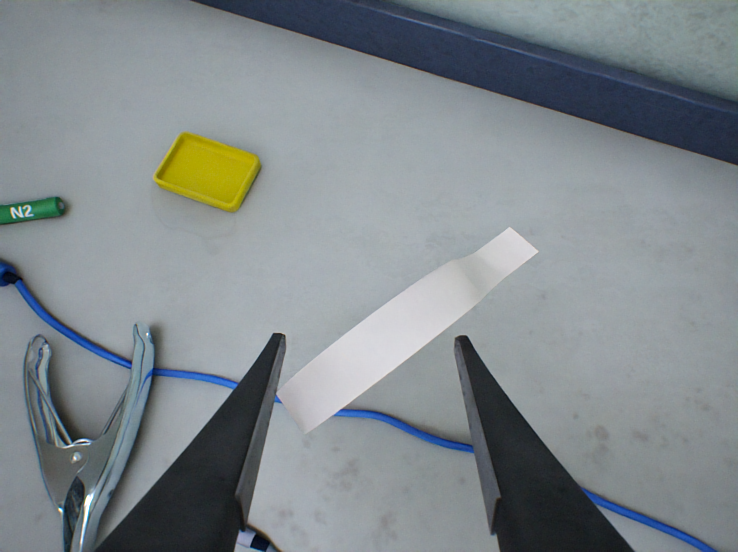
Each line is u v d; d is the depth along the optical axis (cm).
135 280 38.6
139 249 39.5
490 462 13.9
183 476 13.3
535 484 13.2
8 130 43.4
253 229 40.1
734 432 34.7
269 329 37.3
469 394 16.6
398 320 17.3
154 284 38.5
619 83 39.3
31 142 43.0
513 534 12.1
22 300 38.0
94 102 44.4
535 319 37.6
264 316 37.6
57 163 42.2
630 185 41.6
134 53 46.4
